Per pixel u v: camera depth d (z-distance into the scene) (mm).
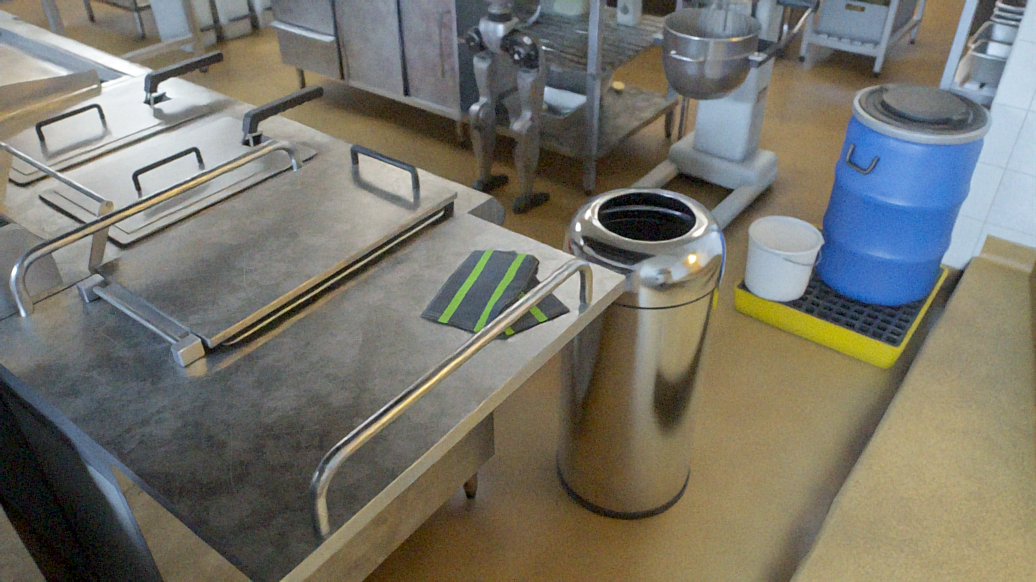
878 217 2501
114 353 1280
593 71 3141
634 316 1723
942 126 2345
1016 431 2137
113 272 1401
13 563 1272
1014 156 2580
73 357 1273
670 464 2031
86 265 1480
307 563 977
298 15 4035
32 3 5768
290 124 1962
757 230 2698
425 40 3650
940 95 2459
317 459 1098
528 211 3383
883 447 2096
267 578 951
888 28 4357
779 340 2695
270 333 1317
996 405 2215
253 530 1006
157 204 1481
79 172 1772
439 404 1182
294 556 975
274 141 1648
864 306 2707
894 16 4318
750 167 3362
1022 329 2477
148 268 1410
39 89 2058
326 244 1467
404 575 1987
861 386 2513
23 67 2305
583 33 3536
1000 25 3097
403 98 3887
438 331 1318
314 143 1877
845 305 2699
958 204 2465
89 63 2331
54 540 1824
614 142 3457
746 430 2367
